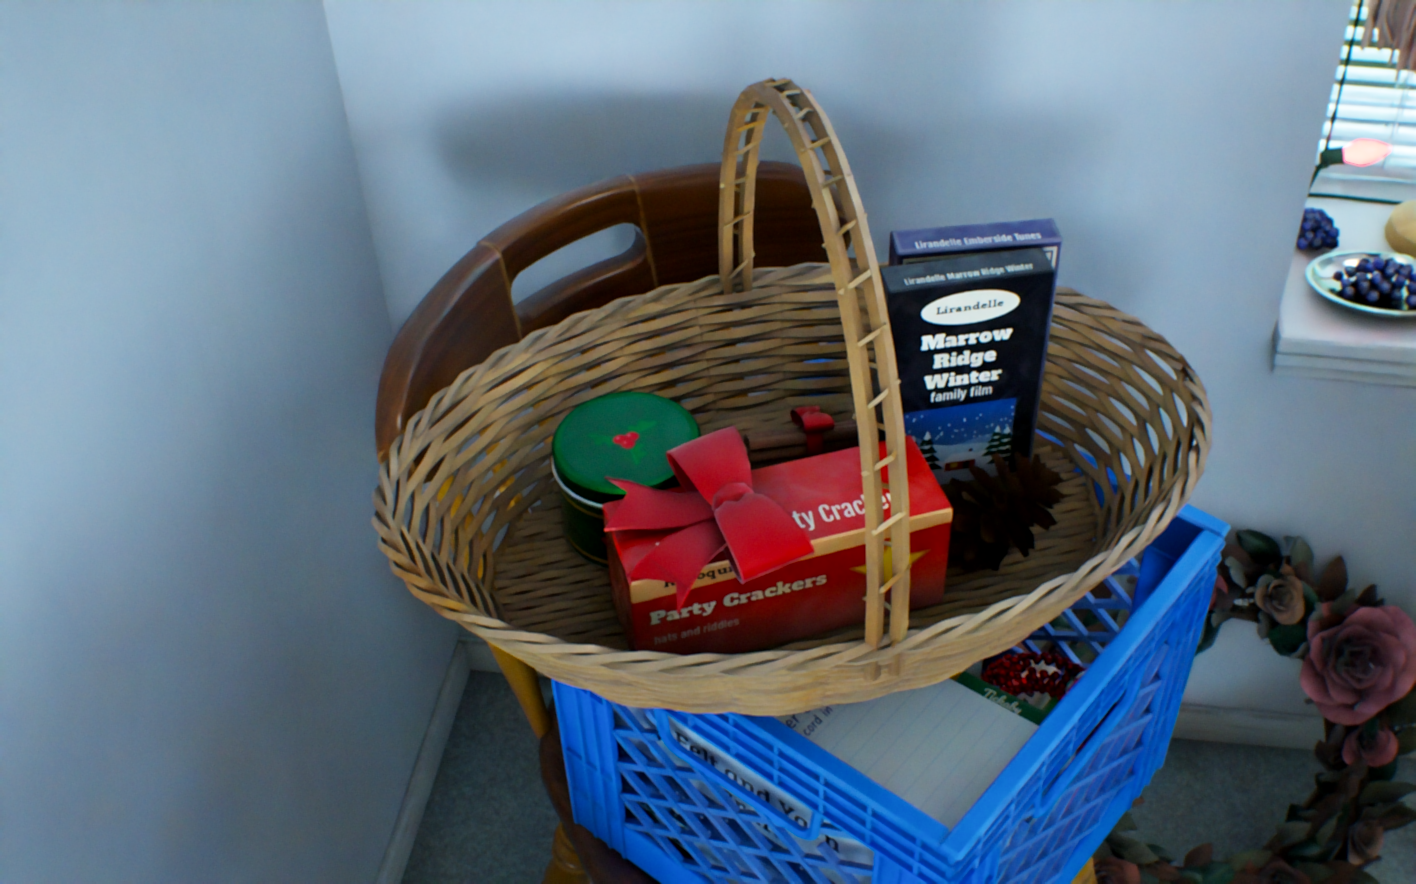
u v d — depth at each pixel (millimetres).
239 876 1323
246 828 1332
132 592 1104
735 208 1264
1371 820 1594
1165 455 1030
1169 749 1826
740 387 1146
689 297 1118
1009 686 1188
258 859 1362
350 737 1571
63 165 967
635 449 1014
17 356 936
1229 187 1336
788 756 962
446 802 1810
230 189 1205
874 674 889
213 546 1229
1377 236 1516
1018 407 1023
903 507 822
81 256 999
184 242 1138
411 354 1105
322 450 1439
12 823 967
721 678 887
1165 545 1112
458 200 1473
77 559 1026
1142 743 1173
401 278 1548
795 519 951
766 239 1282
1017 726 1042
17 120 912
